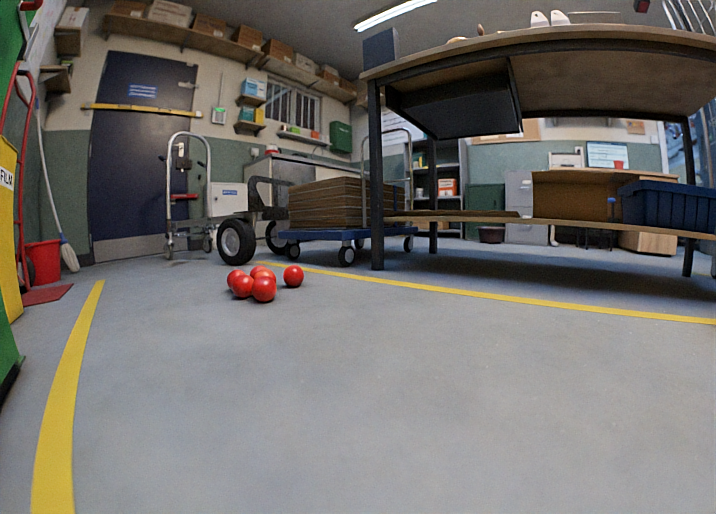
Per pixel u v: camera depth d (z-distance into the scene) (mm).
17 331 251
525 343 358
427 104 925
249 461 166
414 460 174
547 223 639
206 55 1847
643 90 487
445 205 3114
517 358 318
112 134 1362
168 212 1457
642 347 257
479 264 1107
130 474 114
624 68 435
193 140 2006
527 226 2049
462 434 197
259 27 2068
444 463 167
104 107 1214
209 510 110
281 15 1928
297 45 2559
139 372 265
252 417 224
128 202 1610
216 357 341
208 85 1976
